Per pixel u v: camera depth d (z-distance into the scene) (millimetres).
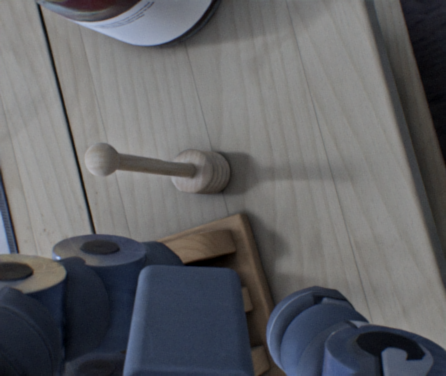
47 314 163
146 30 374
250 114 395
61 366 176
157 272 115
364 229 375
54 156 434
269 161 391
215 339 97
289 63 388
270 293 390
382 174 372
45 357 154
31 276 171
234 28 398
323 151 382
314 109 384
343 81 379
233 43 398
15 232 442
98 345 187
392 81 392
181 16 377
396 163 370
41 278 171
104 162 299
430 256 365
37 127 438
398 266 369
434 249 367
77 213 428
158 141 412
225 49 400
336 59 380
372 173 374
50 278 171
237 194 397
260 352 371
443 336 362
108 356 207
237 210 397
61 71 433
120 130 420
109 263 183
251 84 395
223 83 400
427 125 895
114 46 422
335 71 380
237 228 384
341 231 378
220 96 401
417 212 367
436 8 1128
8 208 444
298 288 385
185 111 407
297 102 387
